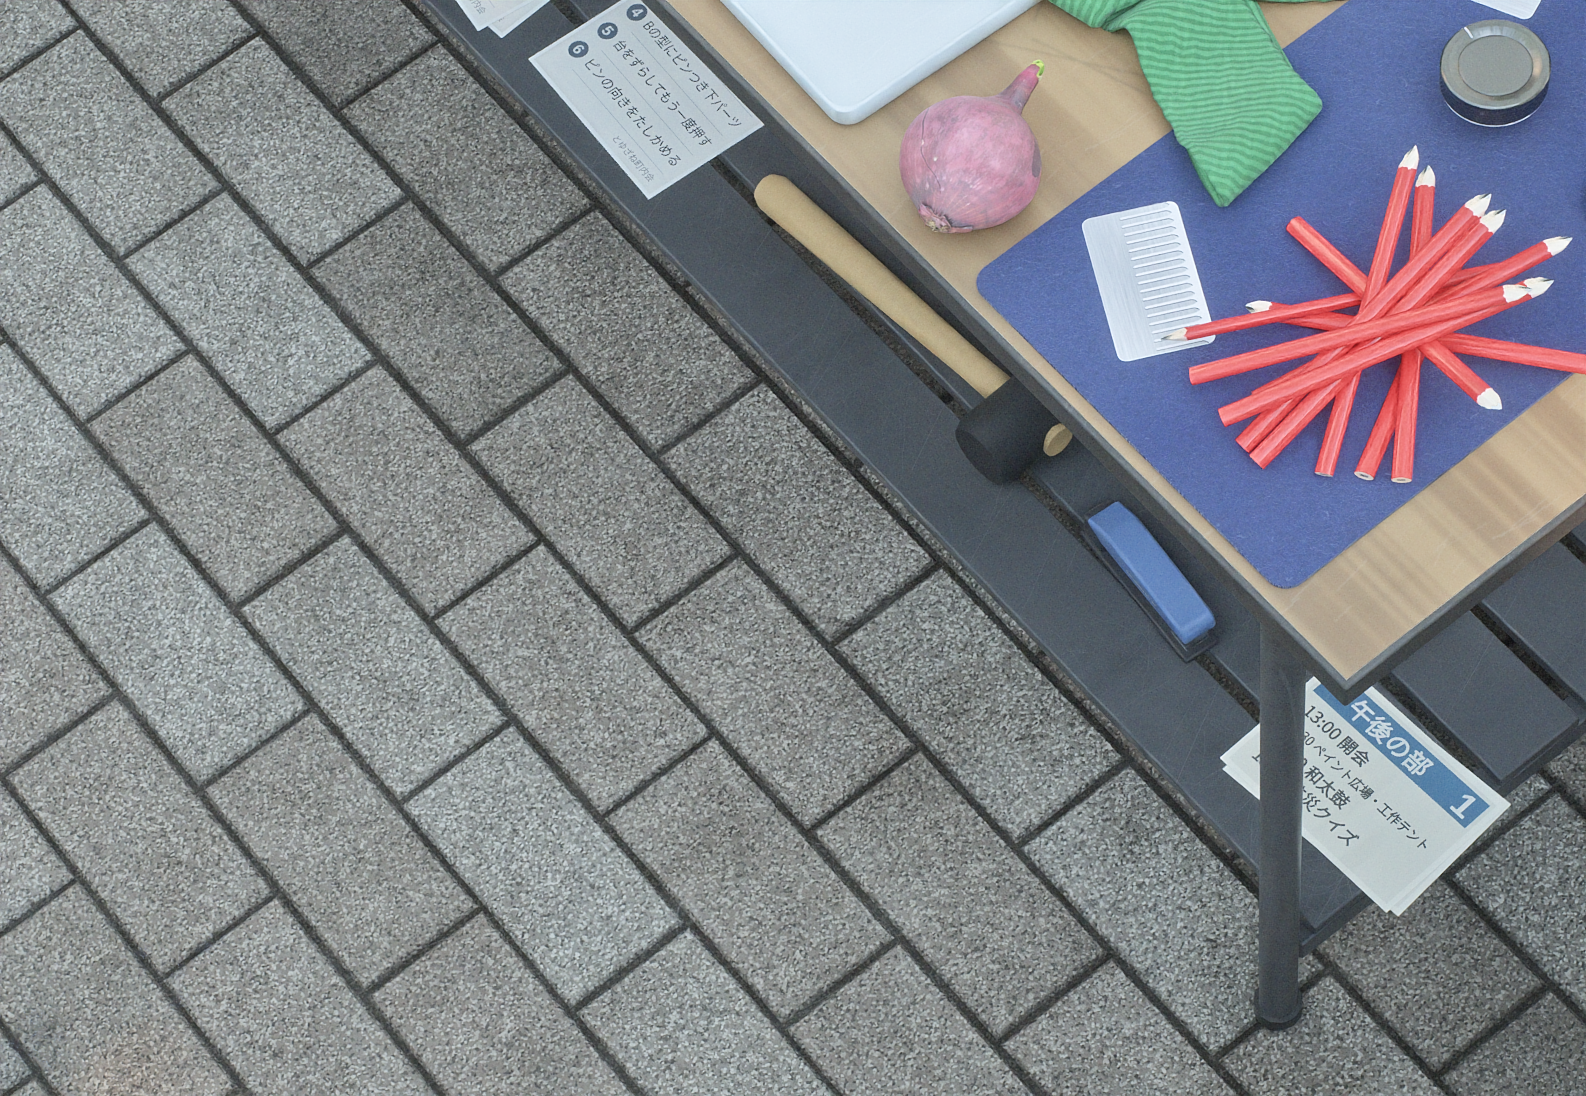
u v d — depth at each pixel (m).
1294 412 2.028
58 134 3.080
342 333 2.968
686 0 2.214
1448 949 2.651
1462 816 2.563
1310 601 2.001
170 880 2.774
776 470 2.874
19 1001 2.743
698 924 2.718
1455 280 2.058
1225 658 2.634
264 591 2.876
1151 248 2.104
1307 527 2.018
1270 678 2.192
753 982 2.692
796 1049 2.670
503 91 3.055
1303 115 2.115
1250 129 2.105
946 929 2.695
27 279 3.020
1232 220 2.107
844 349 2.775
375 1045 2.700
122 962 2.748
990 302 2.099
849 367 2.768
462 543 2.874
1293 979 2.577
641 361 2.930
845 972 2.690
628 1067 2.673
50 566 2.901
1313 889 2.552
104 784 2.814
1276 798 2.325
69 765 2.824
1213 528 2.026
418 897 2.747
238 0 3.125
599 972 2.708
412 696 2.821
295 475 2.915
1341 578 2.006
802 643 2.808
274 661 2.849
